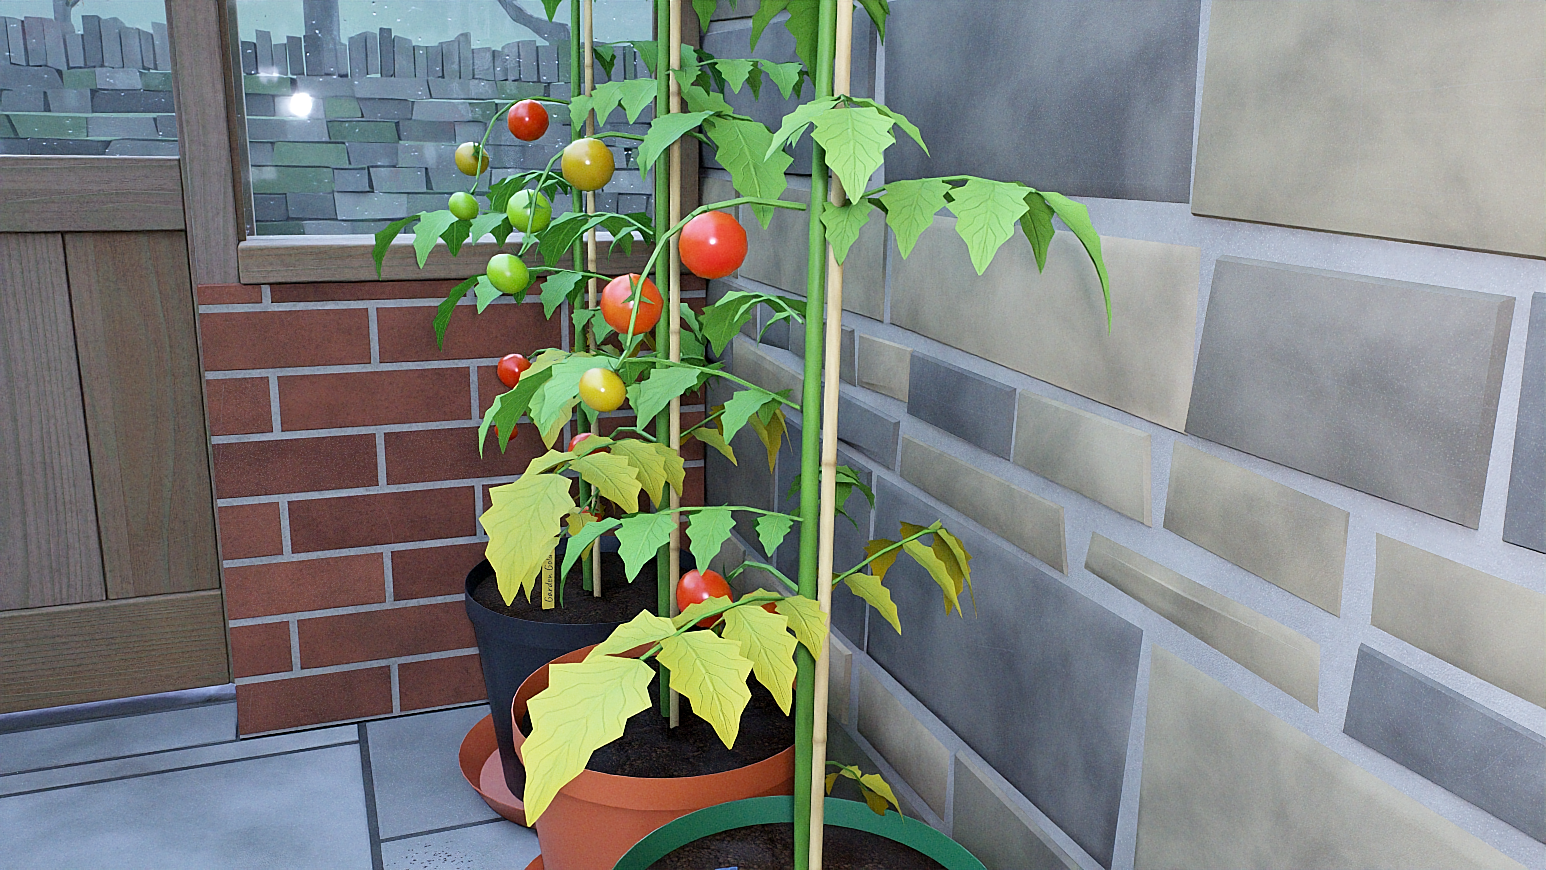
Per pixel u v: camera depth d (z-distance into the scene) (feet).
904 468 3.469
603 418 4.986
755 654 2.063
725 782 3.069
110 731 4.795
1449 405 1.781
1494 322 1.714
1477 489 1.770
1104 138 2.517
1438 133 1.767
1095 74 2.530
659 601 3.370
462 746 4.505
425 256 3.965
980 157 2.980
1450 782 1.841
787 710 2.038
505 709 4.197
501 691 4.177
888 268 3.526
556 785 1.767
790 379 4.244
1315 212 2.002
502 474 4.888
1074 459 2.672
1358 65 1.893
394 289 4.565
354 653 4.843
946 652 3.315
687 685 1.908
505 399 2.423
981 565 3.117
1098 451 2.590
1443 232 1.786
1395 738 1.924
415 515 4.799
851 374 3.790
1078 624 2.730
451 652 4.990
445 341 4.680
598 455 2.855
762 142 2.600
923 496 3.420
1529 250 1.665
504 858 4.021
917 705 3.547
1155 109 2.365
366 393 4.619
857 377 3.753
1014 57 2.805
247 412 4.480
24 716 4.900
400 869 3.950
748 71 2.995
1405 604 1.907
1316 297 2.006
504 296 4.721
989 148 2.937
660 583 3.350
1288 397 2.063
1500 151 1.680
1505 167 1.676
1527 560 1.715
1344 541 2.017
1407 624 1.907
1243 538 2.214
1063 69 2.631
